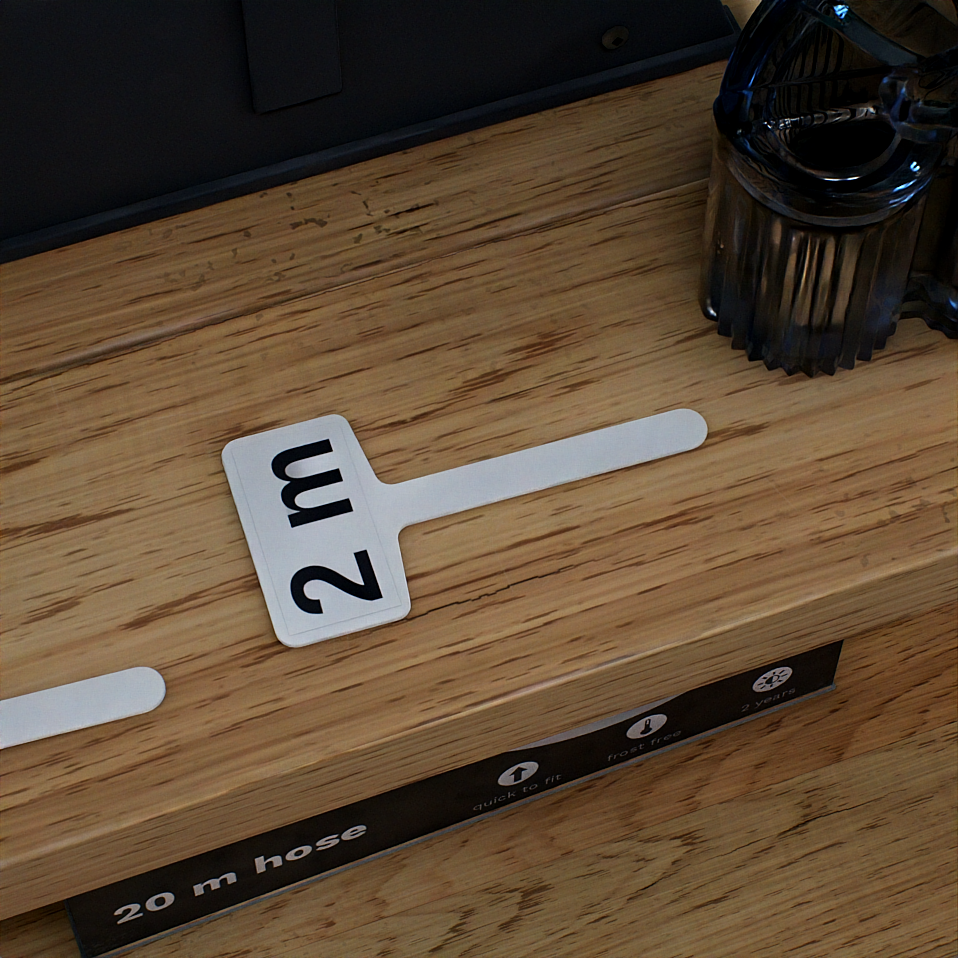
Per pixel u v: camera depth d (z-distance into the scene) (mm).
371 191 678
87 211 664
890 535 620
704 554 617
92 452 633
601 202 677
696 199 677
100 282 662
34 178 646
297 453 630
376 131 680
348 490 624
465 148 686
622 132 689
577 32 676
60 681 598
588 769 1239
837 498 626
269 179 674
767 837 1229
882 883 1216
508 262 665
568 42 678
